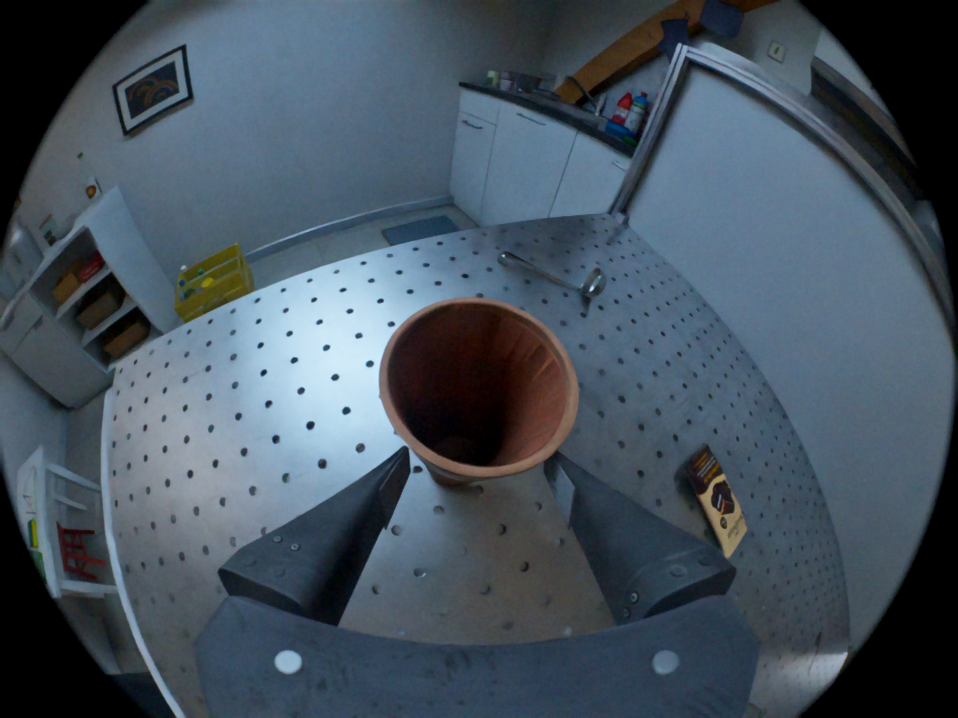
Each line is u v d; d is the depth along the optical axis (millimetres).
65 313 419
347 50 778
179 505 217
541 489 316
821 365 334
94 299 630
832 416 313
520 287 492
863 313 209
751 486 335
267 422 306
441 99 1257
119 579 110
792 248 337
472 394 263
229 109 689
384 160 1432
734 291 511
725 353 501
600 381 410
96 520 422
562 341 440
